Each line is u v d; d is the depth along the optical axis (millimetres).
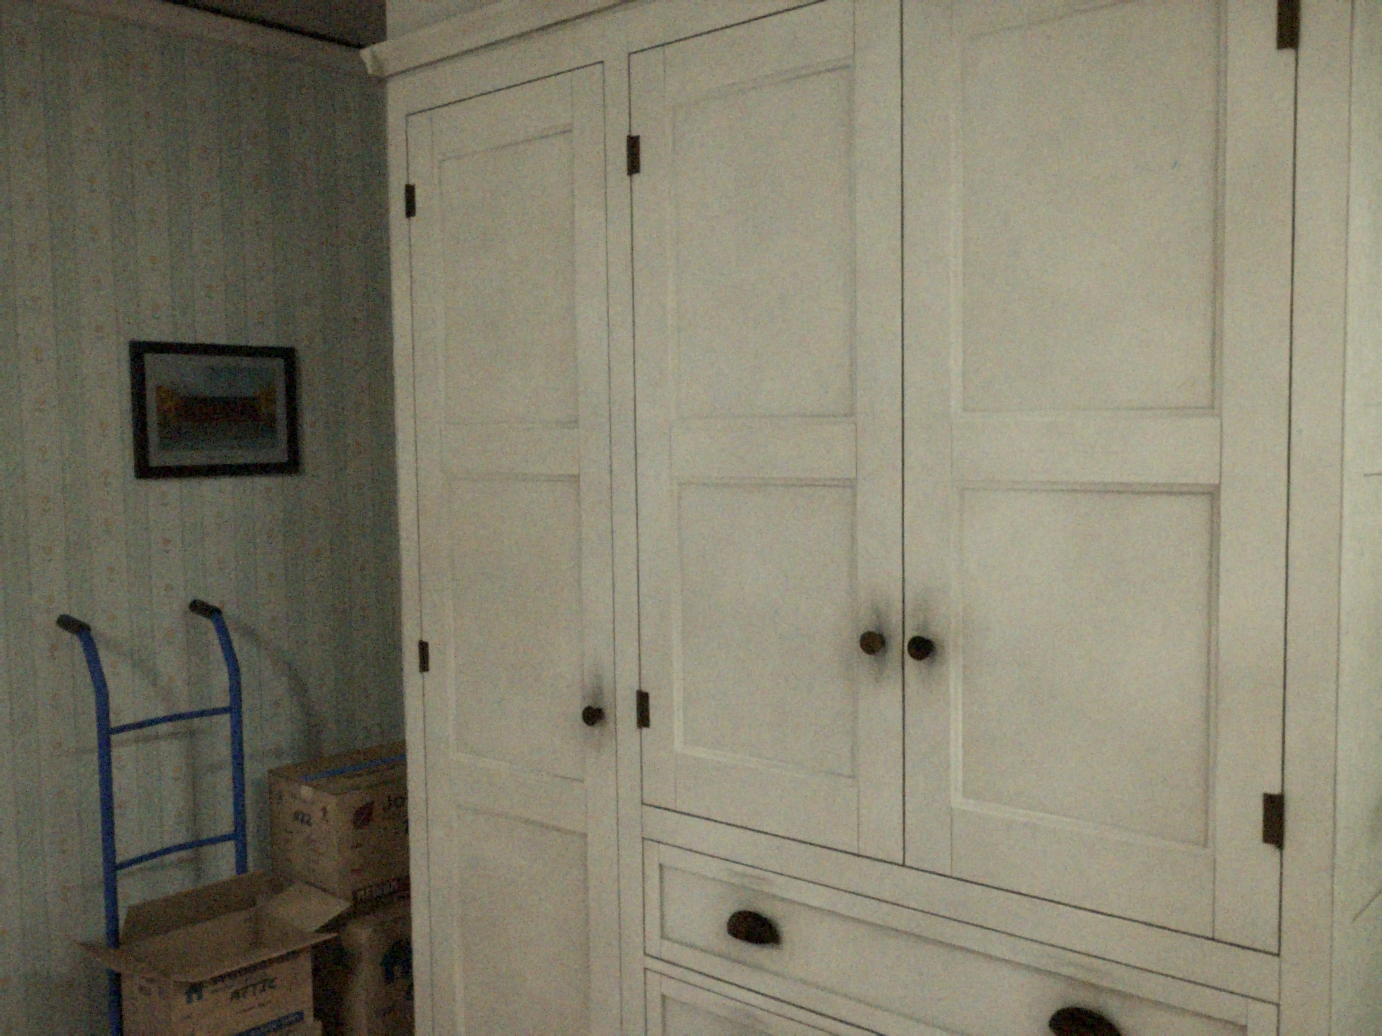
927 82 1757
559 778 2334
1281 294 1481
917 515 1811
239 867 2854
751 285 1986
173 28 2892
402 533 2580
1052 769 1712
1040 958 1732
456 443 2455
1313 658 1483
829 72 1869
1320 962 1499
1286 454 1488
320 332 3213
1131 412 1608
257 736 3124
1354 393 1465
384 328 3355
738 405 2017
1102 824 1672
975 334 1745
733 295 2010
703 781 2103
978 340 1742
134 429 2860
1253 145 1490
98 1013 2856
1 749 2683
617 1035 2272
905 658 1839
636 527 2164
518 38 2277
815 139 1892
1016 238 1697
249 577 3092
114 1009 2654
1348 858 1519
